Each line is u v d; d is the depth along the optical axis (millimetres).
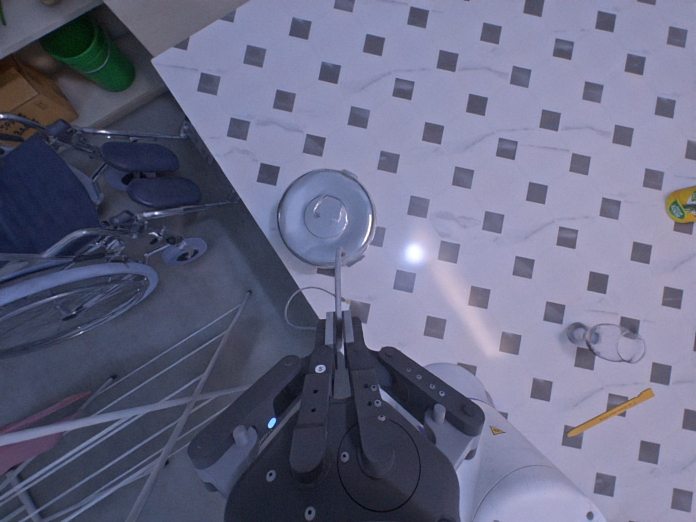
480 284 541
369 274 536
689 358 546
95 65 1066
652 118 565
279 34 551
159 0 753
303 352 1269
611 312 546
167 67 542
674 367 545
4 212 808
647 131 563
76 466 1222
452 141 551
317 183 408
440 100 554
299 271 533
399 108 551
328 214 410
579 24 569
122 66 1149
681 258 554
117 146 912
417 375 127
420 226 543
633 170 559
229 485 94
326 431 99
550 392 536
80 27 1090
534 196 551
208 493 1232
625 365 542
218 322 1264
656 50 571
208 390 1250
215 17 867
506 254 545
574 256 548
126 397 1240
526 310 541
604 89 564
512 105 558
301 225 411
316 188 410
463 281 540
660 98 567
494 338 537
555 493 250
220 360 1257
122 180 1168
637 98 565
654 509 532
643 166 560
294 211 409
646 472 535
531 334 540
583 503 250
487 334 537
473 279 541
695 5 577
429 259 540
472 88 557
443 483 87
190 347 1256
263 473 92
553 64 564
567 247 549
